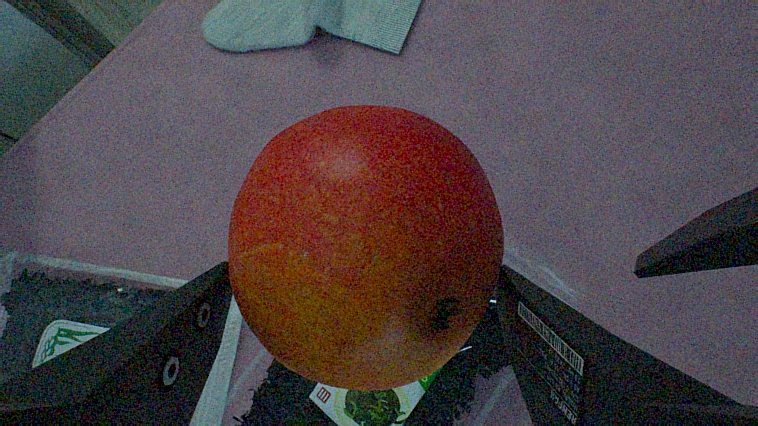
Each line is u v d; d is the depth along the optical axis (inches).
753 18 17.90
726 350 15.01
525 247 16.43
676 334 15.26
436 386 13.75
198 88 19.26
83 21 27.16
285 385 14.25
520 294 4.26
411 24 19.15
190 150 18.55
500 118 17.75
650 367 3.15
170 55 19.80
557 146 17.27
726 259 3.10
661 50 17.89
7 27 19.99
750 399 14.59
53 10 25.58
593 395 3.22
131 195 18.28
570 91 17.78
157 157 18.60
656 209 16.36
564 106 17.65
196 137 18.68
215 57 19.57
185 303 3.90
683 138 16.93
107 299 16.27
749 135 16.74
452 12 19.13
